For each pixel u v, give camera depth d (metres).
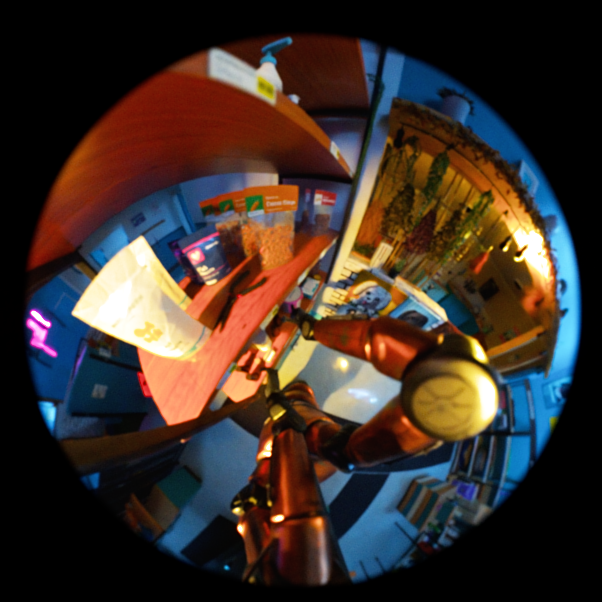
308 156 0.133
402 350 0.085
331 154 0.107
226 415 0.182
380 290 0.834
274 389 0.289
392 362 0.094
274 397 0.251
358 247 0.712
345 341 0.172
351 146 0.196
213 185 0.611
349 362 1.386
